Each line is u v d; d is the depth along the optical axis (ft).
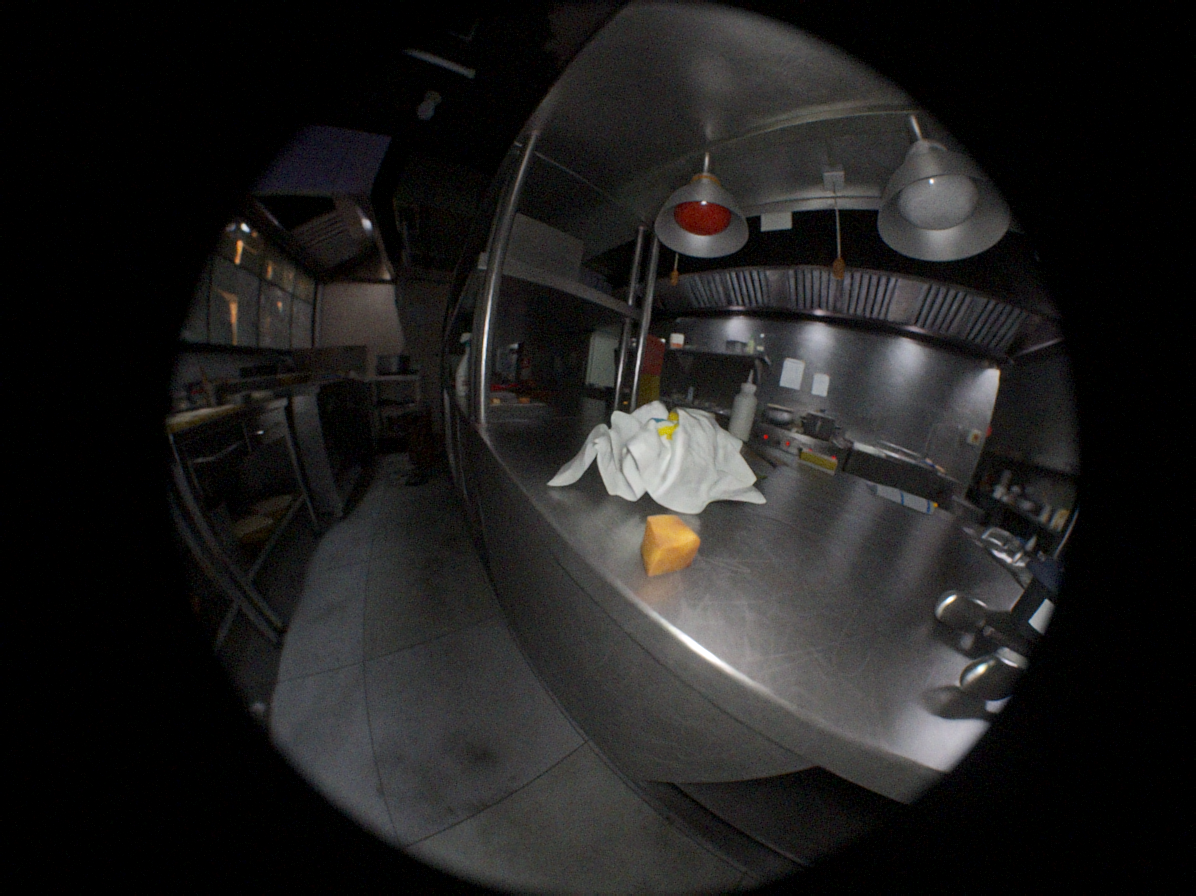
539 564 0.715
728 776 0.215
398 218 2.516
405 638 1.598
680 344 8.435
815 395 5.782
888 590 0.320
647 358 4.507
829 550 0.510
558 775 0.835
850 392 4.956
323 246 2.138
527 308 1.980
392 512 3.590
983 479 3.141
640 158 0.898
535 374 14.646
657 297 8.565
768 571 0.441
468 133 1.805
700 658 0.260
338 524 2.611
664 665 0.320
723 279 6.144
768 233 3.543
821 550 0.513
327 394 2.336
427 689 1.200
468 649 1.831
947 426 2.260
